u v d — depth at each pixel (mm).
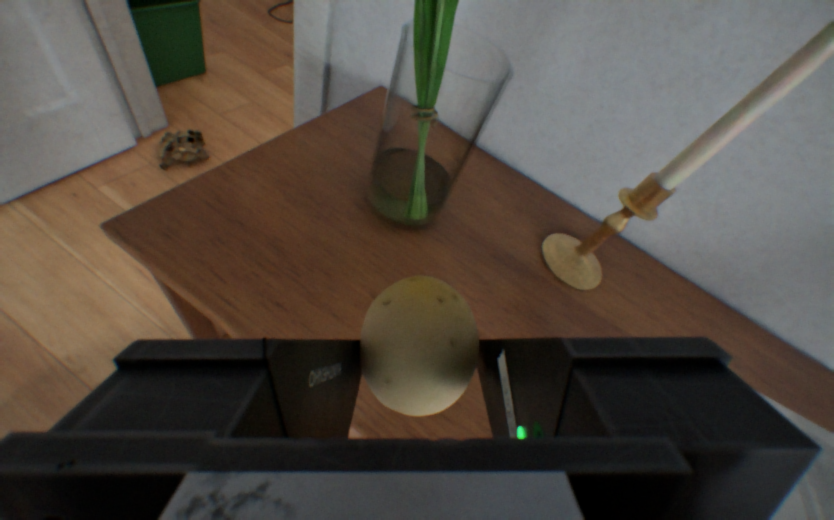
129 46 1152
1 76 910
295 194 391
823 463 388
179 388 51
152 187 1246
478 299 381
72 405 835
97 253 1057
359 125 501
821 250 418
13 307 915
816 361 501
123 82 1189
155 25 1379
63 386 851
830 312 454
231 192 367
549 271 440
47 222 1067
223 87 1679
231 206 357
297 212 377
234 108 1615
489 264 416
